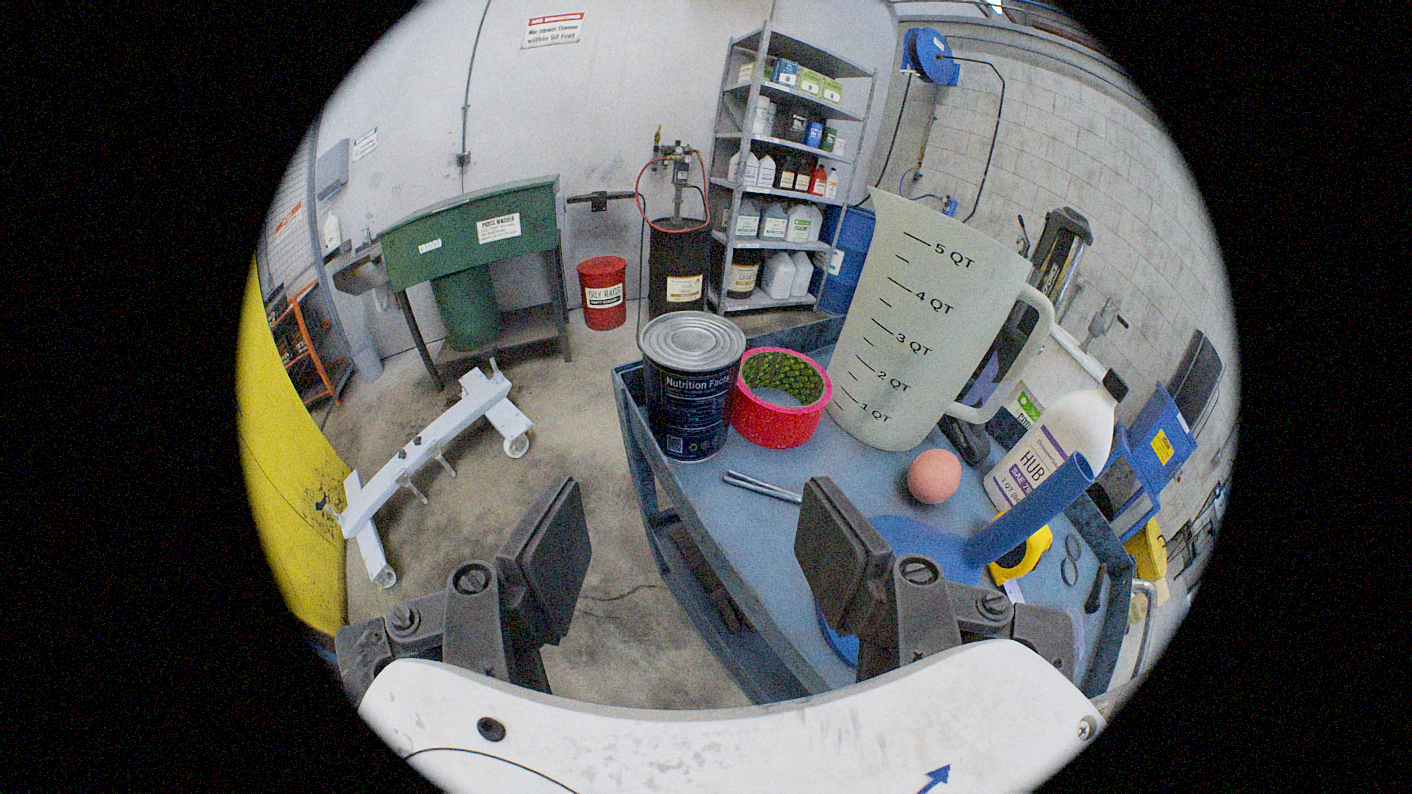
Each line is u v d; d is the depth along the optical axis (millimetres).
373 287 890
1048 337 934
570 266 1800
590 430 1284
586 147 1327
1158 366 532
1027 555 180
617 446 1250
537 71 817
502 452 1097
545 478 1065
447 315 1100
